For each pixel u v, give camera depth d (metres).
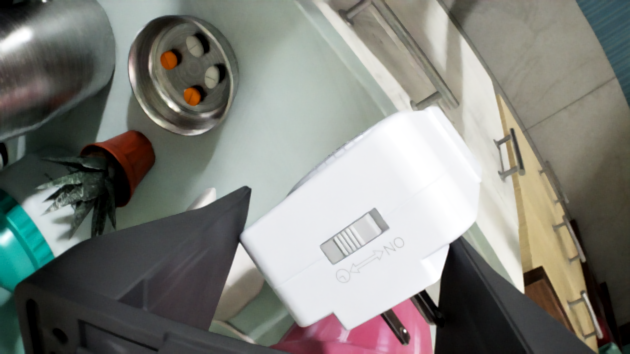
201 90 0.284
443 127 0.147
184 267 0.092
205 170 0.321
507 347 0.080
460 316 0.110
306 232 0.121
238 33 0.258
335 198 0.116
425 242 0.107
